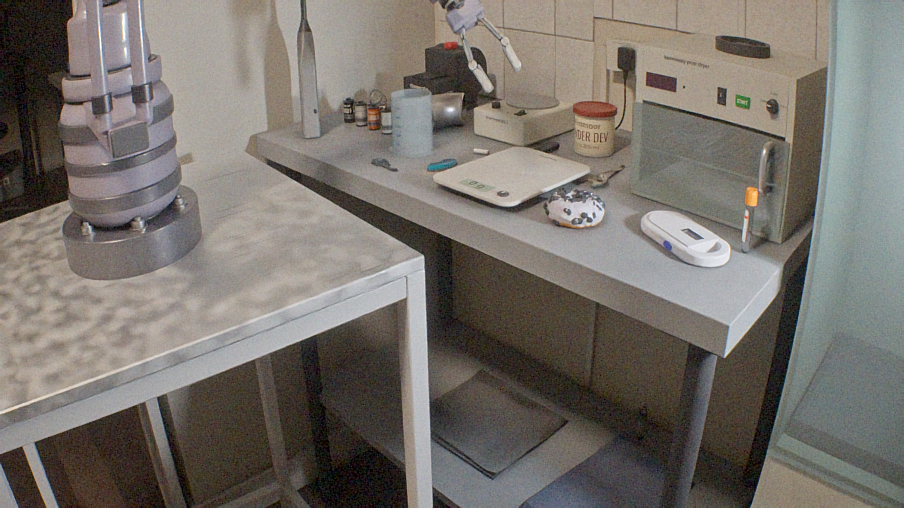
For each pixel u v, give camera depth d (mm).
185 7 1262
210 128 1369
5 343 633
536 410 1510
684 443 802
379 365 1711
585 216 909
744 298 733
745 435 1285
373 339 1828
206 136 1367
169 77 1276
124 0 737
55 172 4456
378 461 1849
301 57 1321
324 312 744
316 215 935
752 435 1270
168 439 1560
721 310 714
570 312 1609
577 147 1222
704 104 905
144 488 1707
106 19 717
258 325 693
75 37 719
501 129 1289
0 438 526
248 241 865
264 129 1461
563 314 1628
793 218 882
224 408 1543
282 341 719
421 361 853
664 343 1413
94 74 569
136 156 764
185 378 654
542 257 882
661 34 1243
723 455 1340
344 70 1569
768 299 782
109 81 728
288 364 1649
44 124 4413
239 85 1393
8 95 4133
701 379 767
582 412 1503
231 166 1150
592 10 1347
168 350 635
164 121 801
